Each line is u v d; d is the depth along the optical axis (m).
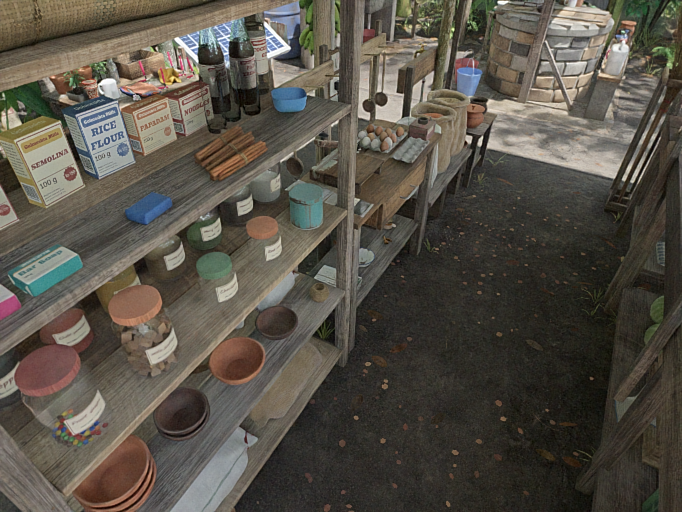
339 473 1.818
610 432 1.601
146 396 1.028
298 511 1.707
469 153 3.241
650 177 2.765
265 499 1.738
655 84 5.429
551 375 2.196
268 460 1.855
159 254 1.275
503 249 2.944
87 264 0.796
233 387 1.514
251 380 1.536
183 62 3.321
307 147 4.019
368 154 2.209
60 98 2.755
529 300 2.588
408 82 3.085
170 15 0.780
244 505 1.720
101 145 0.992
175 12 0.798
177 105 1.141
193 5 0.827
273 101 1.300
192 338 1.159
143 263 1.362
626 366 1.998
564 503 1.743
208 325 1.193
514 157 3.932
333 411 2.030
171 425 1.360
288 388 1.826
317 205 1.482
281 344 1.656
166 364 1.064
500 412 2.039
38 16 0.591
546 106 4.827
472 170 3.744
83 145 0.970
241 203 1.477
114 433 0.959
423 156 2.228
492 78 5.158
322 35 1.948
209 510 1.488
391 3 6.223
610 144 4.157
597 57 4.805
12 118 3.555
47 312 0.713
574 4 5.006
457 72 4.959
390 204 2.014
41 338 1.075
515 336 2.381
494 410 2.046
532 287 2.672
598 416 2.031
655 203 2.203
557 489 1.783
